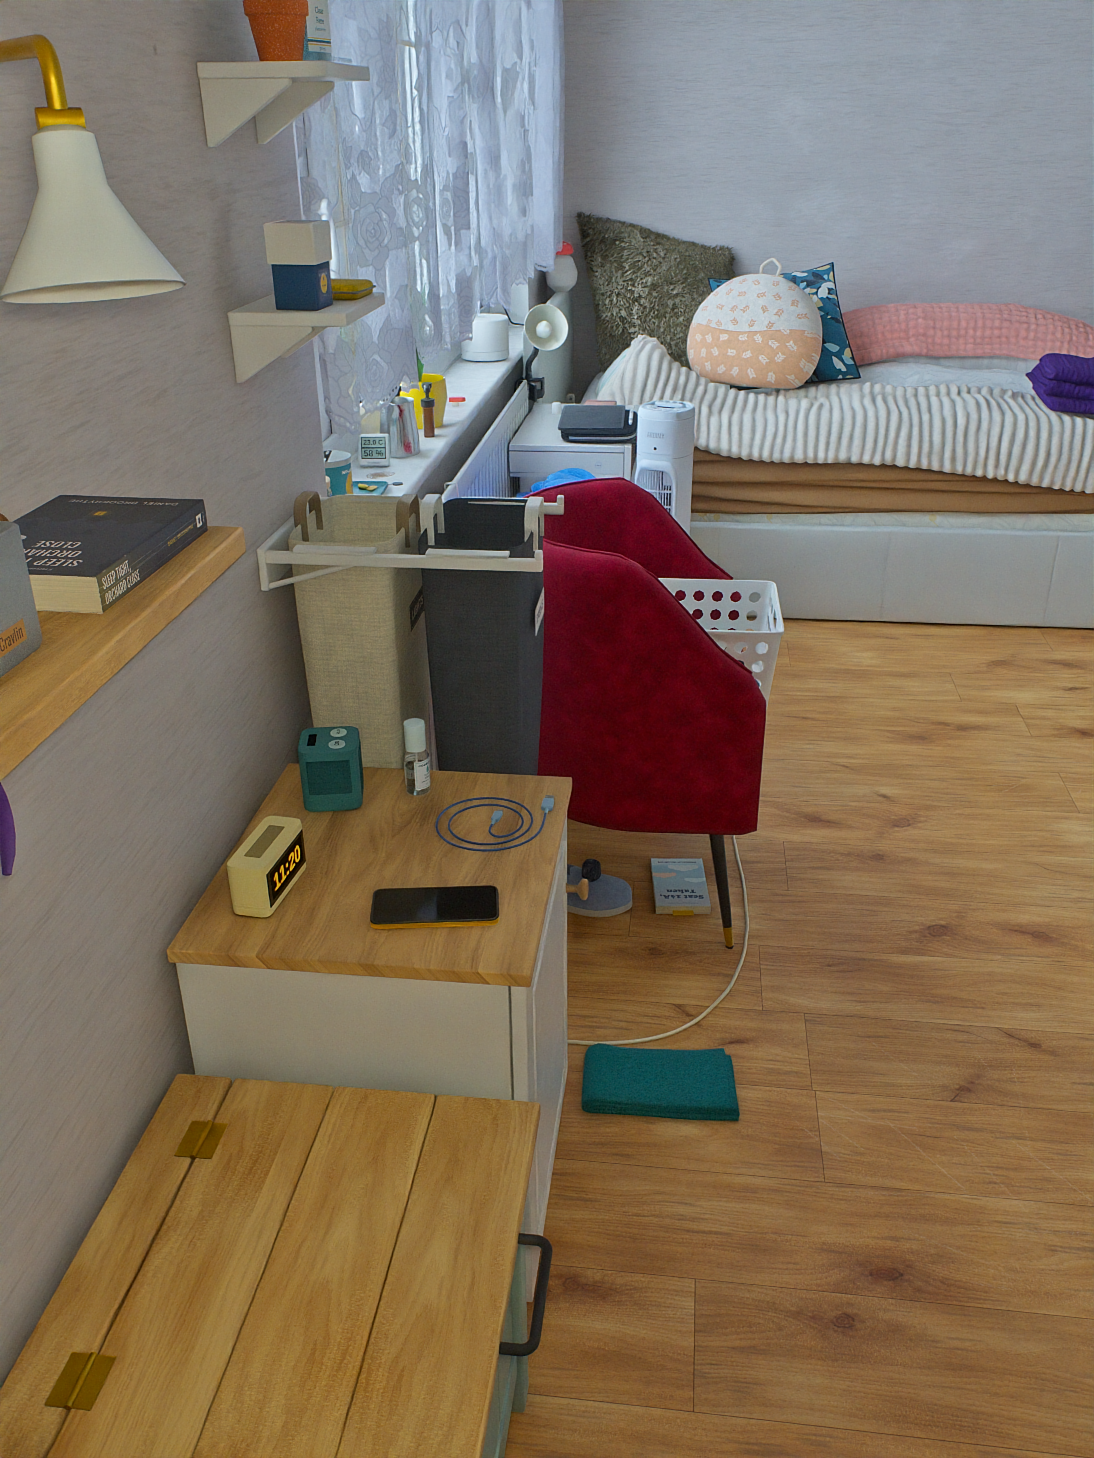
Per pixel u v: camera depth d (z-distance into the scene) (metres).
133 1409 1.043
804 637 3.782
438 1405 1.042
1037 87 4.062
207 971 1.384
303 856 1.495
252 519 1.618
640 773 2.162
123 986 1.302
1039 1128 1.951
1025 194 4.205
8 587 0.776
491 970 1.327
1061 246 4.263
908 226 4.293
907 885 2.564
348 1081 1.433
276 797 1.671
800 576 3.834
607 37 4.149
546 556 2.055
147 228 1.278
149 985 1.367
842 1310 1.659
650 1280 1.704
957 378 4.027
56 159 0.673
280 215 1.673
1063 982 2.275
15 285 0.670
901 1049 2.117
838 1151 1.911
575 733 2.171
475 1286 1.146
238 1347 1.093
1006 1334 1.625
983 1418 1.522
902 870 2.615
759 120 4.203
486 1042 1.380
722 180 4.300
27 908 1.102
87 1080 1.232
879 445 3.645
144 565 0.939
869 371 4.073
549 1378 1.575
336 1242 1.193
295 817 1.623
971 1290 1.686
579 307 4.550
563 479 2.750
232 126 1.405
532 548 1.681
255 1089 1.381
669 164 4.298
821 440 3.668
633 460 3.307
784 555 3.810
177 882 1.430
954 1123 1.962
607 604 2.025
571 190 4.375
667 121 4.239
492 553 1.602
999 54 4.034
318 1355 1.085
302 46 1.397
